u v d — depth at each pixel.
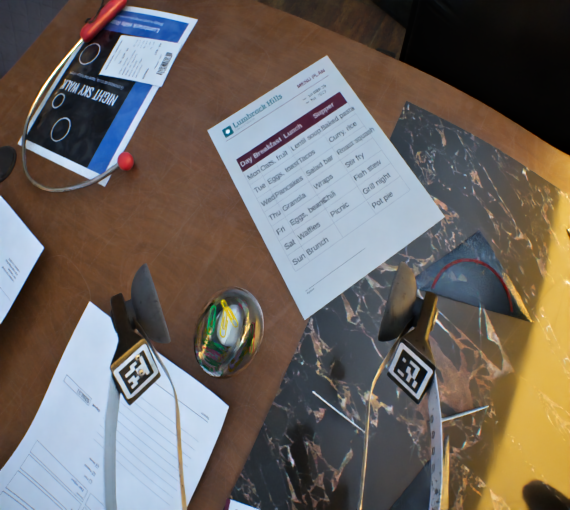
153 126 0.509
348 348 0.391
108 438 0.134
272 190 0.461
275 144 0.484
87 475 0.350
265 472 0.357
